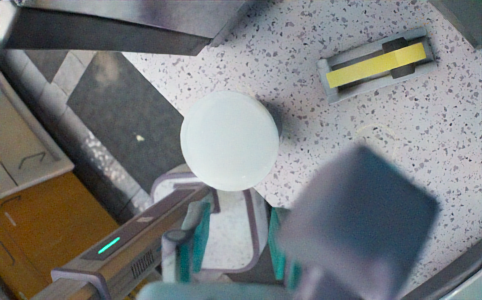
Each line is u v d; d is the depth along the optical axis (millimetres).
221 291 110
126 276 774
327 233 58
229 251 1344
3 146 1497
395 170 64
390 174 64
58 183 1606
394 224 61
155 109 1597
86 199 1668
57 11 204
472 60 403
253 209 1283
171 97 552
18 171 1473
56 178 1618
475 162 432
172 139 1605
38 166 1584
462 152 435
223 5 391
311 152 503
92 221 1599
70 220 1509
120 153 1717
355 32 445
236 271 1359
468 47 401
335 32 453
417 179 464
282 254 176
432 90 431
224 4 391
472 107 418
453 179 447
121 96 1639
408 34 383
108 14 246
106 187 1804
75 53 1672
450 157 442
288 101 496
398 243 60
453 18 396
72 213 1545
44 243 1328
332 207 59
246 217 1286
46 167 1577
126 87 1619
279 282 1611
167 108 1575
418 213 62
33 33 199
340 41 454
